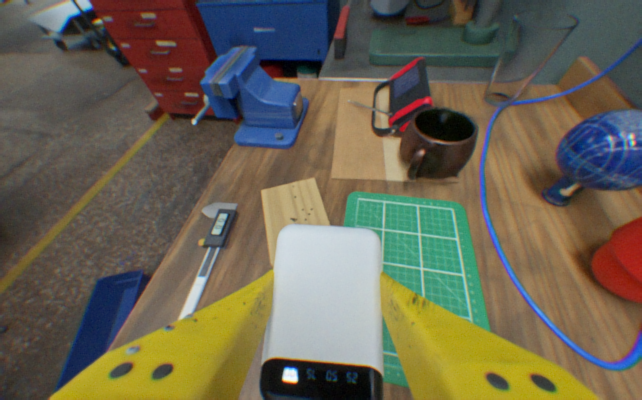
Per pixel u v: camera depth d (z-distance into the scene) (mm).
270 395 106
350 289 120
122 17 1472
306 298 119
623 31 408
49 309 1193
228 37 1393
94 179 1753
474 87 541
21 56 3469
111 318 1120
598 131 254
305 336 114
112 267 1309
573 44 508
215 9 1287
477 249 310
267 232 327
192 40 1504
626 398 216
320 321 116
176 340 67
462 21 877
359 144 445
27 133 2198
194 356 60
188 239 350
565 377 55
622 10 413
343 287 120
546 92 510
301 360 110
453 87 547
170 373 55
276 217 341
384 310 114
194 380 54
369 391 106
